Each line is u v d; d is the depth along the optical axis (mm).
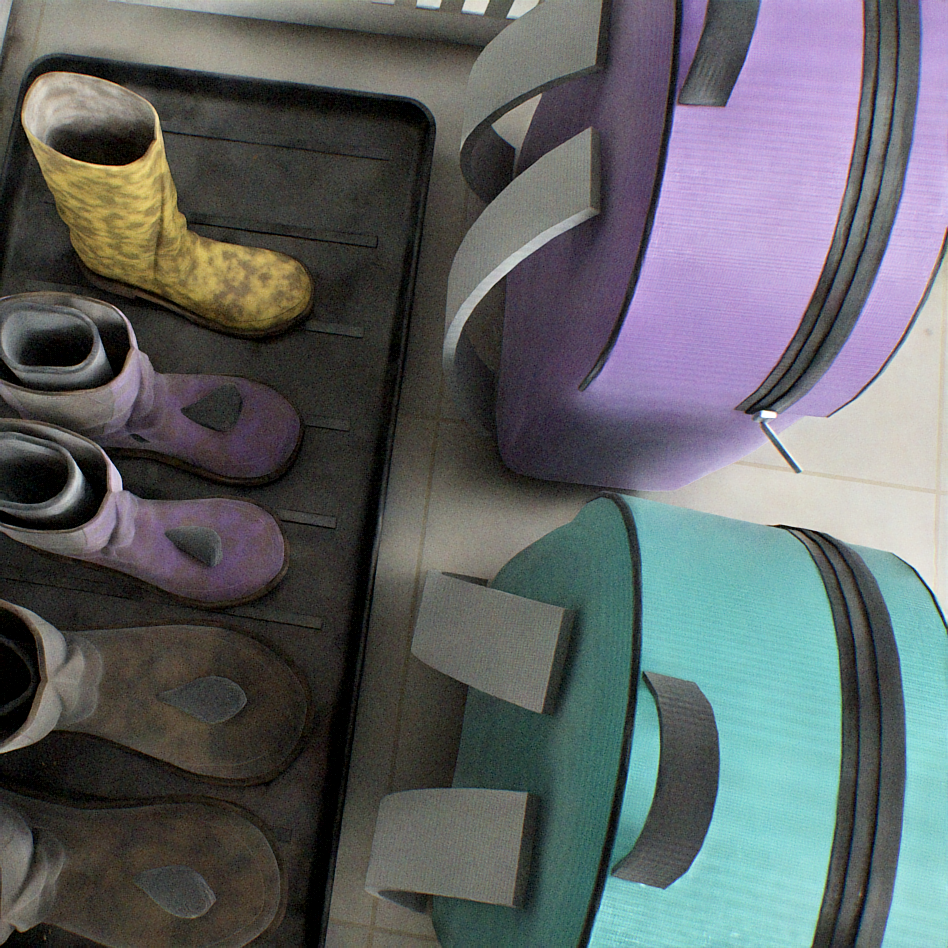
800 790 468
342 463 928
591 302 616
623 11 621
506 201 669
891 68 534
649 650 490
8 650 851
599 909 470
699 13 545
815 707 480
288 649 897
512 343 852
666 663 487
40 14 1034
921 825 462
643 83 563
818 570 530
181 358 953
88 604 911
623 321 588
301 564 911
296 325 943
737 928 464
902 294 556
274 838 841
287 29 1021
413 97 1002
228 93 995
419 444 934
